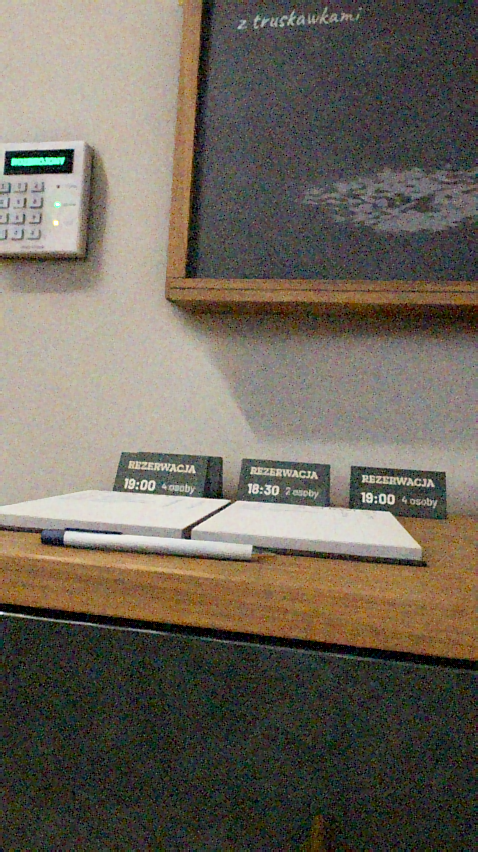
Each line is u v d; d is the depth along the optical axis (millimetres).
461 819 304
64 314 843
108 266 833
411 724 310
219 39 804
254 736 325
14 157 836
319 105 776
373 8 768
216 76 803
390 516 559
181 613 335
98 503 524
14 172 835
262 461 722
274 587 326
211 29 807
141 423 816
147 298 821
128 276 827
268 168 785
